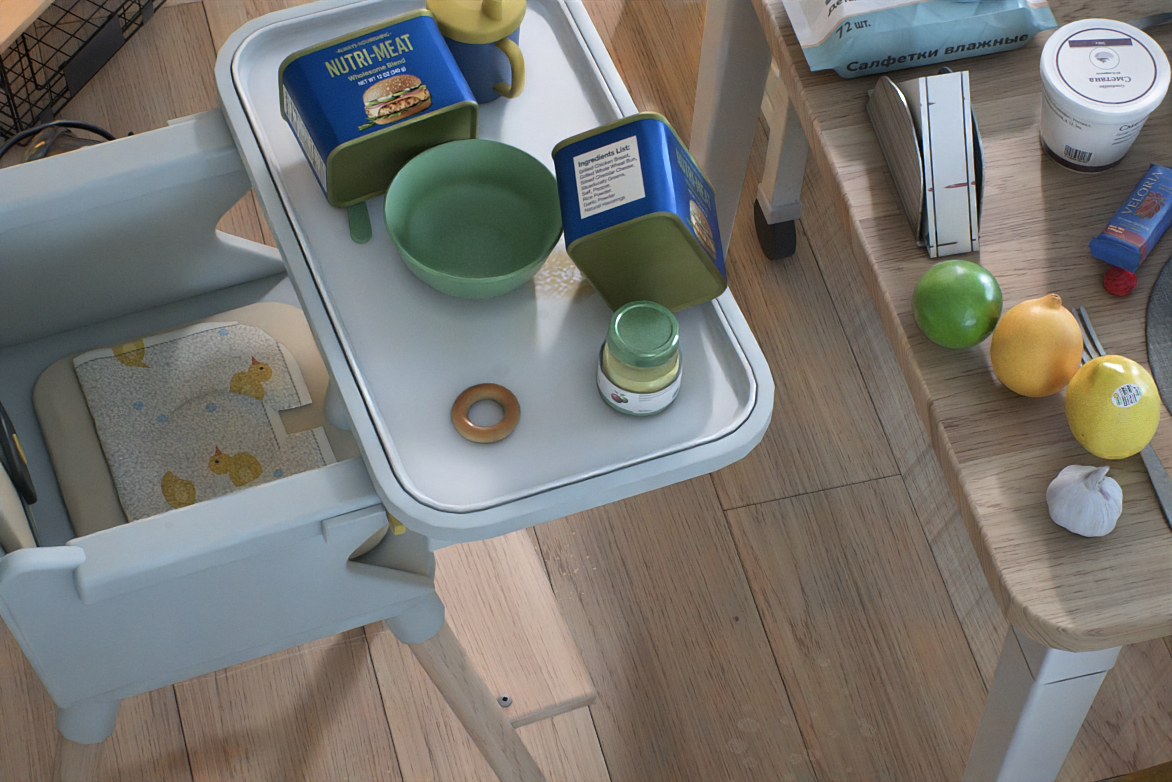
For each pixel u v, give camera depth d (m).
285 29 2.064
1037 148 2.038
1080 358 1.878
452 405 1.884
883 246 1.979
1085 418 1.828
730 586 2.685
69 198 2.000
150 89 3.018
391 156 1.936
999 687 1.997
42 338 2.132
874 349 2.858
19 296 2.081
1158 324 1.945
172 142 2.024
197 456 2.055
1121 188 2.020
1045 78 1.967
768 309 2.882
